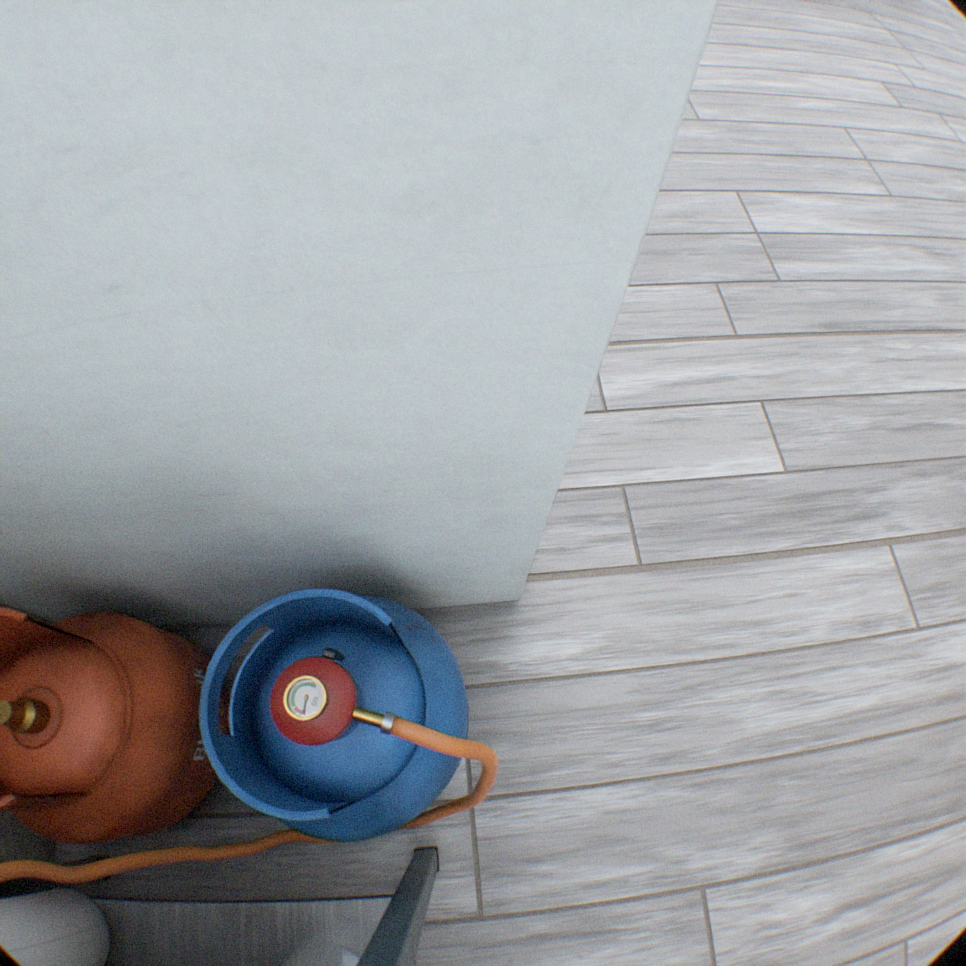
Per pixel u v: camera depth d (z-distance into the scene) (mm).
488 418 388
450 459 437
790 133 1444
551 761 782
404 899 469
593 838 738
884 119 1512
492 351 323
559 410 387
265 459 411
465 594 819
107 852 712
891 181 1372
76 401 325
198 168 204
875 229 1280
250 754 514
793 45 1687
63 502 443
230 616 818
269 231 235
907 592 890
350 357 316
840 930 674
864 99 1556
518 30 172
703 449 1004
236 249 242
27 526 478
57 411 332
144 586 659
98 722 528
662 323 1130
